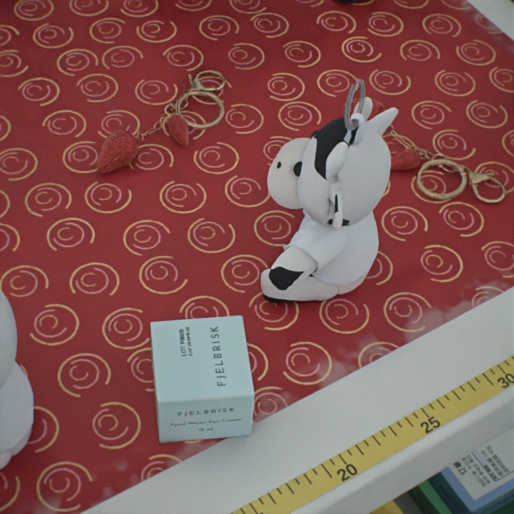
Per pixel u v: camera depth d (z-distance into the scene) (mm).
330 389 555
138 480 516
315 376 559
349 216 535
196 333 528
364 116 538
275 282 551
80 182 637
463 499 1154
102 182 638
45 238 609
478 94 705
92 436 530
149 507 507
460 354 572
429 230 627
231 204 632
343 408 548
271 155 659
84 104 680
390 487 543
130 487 513
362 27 743
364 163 528
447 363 568
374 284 599
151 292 588
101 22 733
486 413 551
